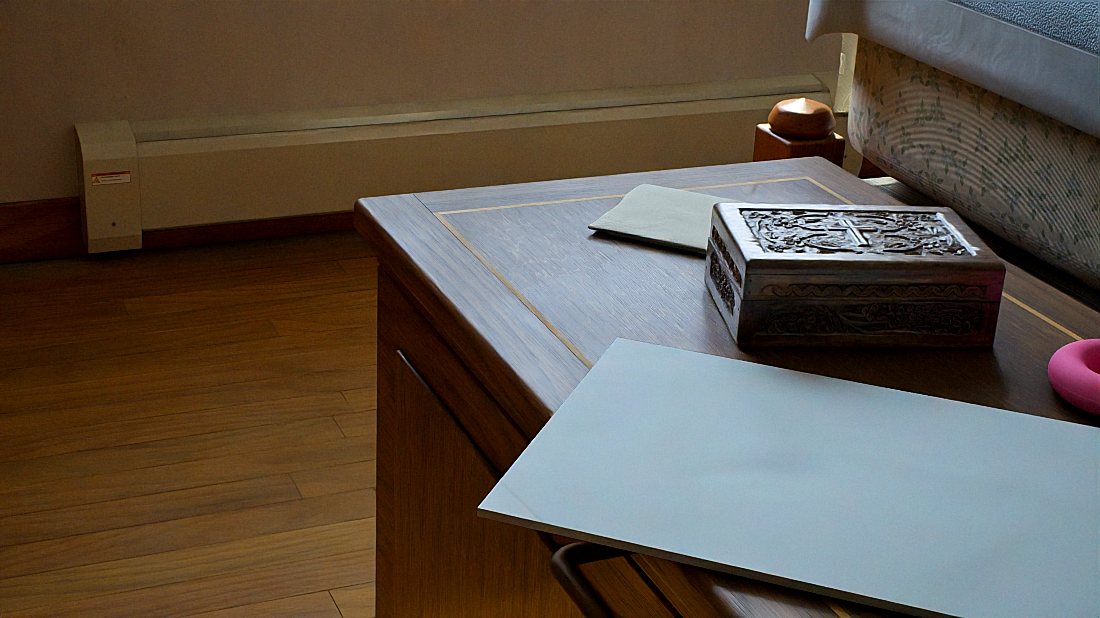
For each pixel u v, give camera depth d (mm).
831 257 883
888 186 1474
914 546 694
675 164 2504
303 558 1568
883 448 775
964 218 1401
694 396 818
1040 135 1215
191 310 2098
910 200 1439
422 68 2351
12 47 2117
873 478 748
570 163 2431
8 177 2179
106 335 2016
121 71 2184
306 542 1595
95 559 1549
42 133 2174
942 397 846
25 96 2147
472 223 1052
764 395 823
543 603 873
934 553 689
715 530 699
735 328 894
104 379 1903
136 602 1486
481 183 2386
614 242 1032
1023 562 687
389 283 1080
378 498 1166
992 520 717
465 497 973
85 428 1790
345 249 2320
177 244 2295
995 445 784
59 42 2138
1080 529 715
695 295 958
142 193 2192
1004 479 753
